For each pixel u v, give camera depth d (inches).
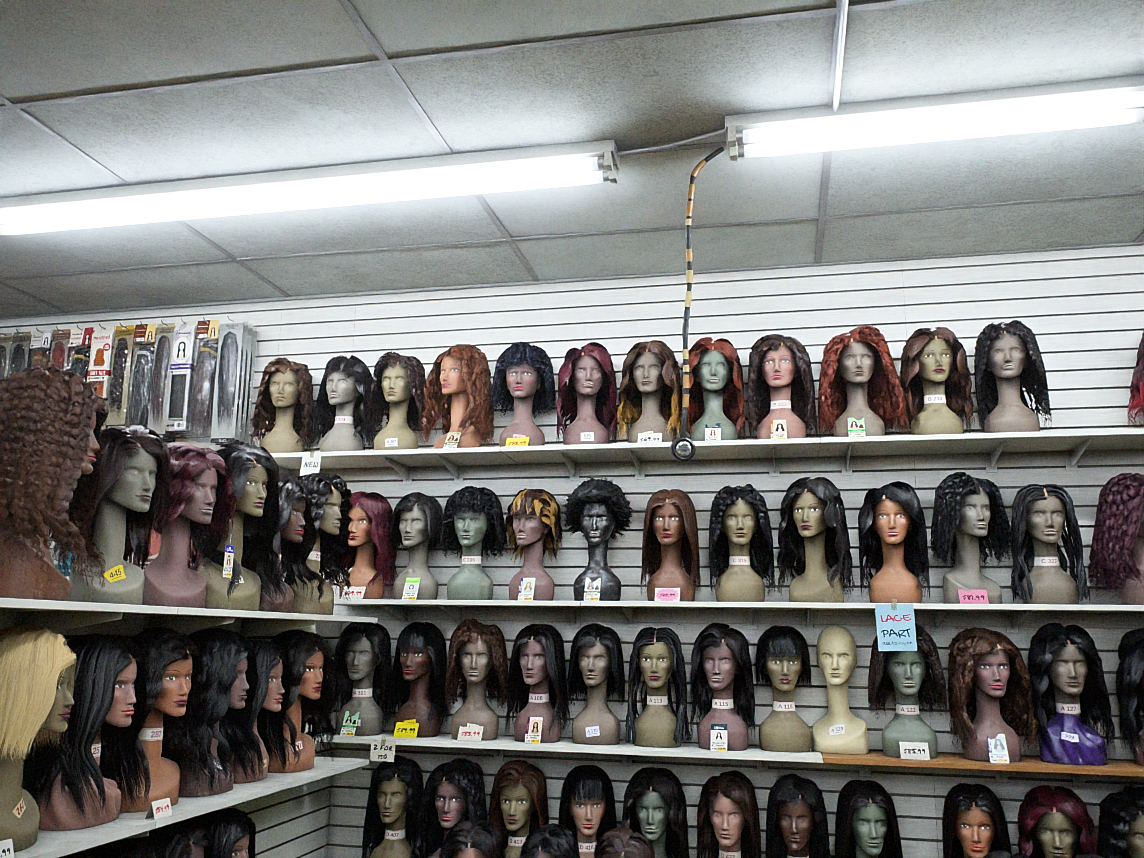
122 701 93.61
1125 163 121.08
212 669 109.84
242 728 116.55
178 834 104.99
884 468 147.08
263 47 100.50
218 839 111.58
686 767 143.97
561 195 132.87
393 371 157.58
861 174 125.11
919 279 152.15
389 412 160.04
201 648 111.17
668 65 102.07
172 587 104.88
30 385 84.20
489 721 144.52
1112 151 118.07
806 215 137.82
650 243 148.61
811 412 141.14
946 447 140.54
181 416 168.44
